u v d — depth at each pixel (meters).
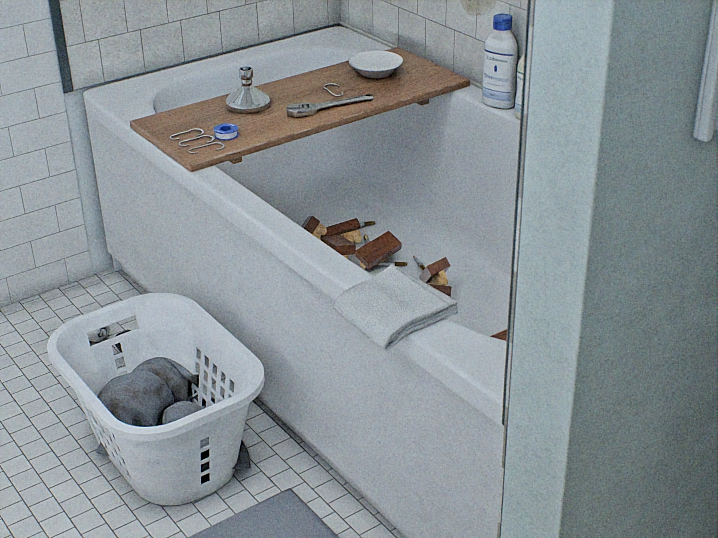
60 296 2.814
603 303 1.367
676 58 1.250
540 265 1.383
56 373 2.537
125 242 2.746
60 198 2.747
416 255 2.704
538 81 1.280
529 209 1.366
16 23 2.500
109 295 2.814
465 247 2.679
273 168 2.912
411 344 1.762
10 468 2.265
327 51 2.866
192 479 2.128
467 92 2.598
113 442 2.139
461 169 2.654
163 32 2.724
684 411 1.600
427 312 1.776
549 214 1.339
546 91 1.275
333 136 2.944
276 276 2.111
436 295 1.817
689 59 1.265
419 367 1.788
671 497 1.687
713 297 1.515
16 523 2.131
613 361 1.434
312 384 2.132
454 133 2.641
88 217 2.823
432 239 2.749
